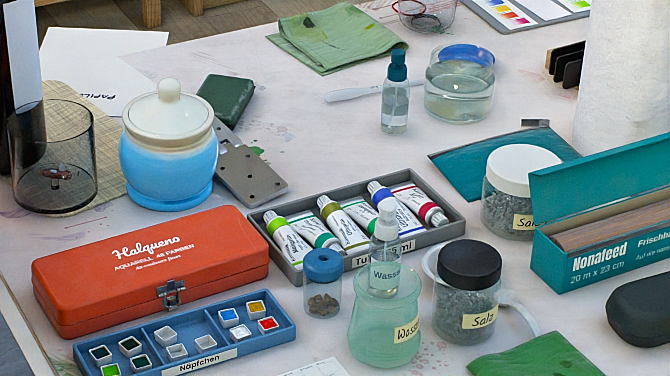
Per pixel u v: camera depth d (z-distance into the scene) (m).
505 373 1.193
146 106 1.369
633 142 1.352
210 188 1.424
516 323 1.269
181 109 1.364
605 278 1.327
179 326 1.244
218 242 1.296
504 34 1.743
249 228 1.316
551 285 1.311
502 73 1.660
